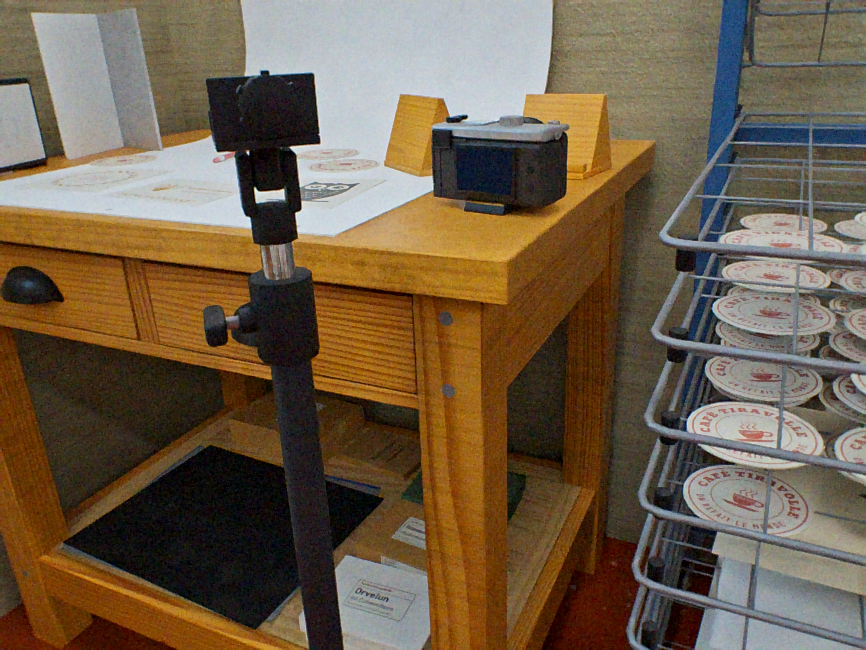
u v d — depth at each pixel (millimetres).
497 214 676
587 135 832
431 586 748
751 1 798
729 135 756
